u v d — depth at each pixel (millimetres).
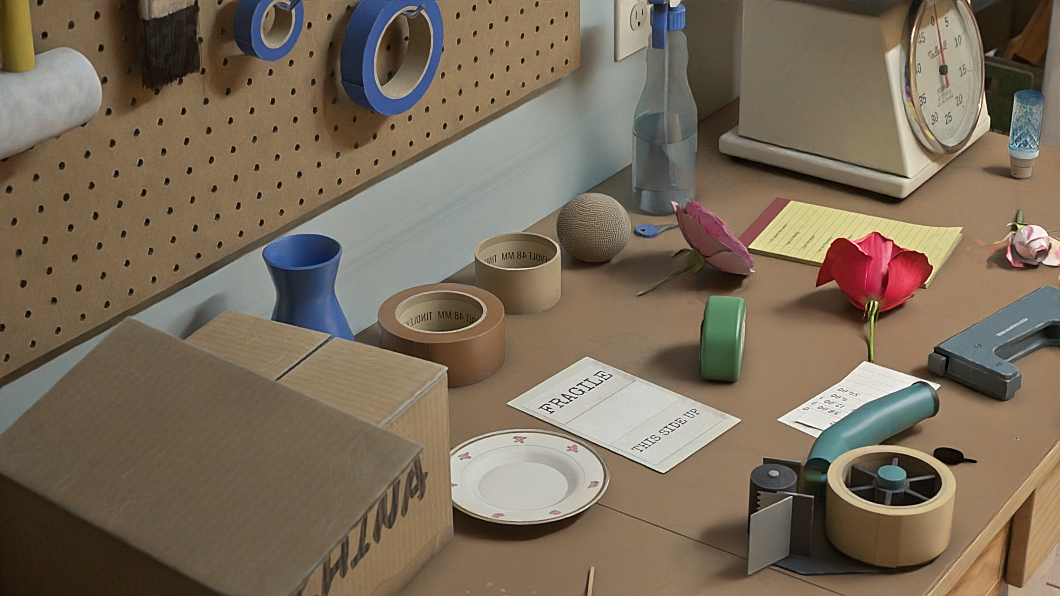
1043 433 1616
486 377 1712
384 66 1689
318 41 1606
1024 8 4442
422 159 1814
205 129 1519
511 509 1517
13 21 1276
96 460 1164
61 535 1155
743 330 1712
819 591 1423
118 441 1171
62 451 1177
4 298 1388
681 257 1924
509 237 1870
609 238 1881
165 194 1500
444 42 1754
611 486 1554
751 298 1843
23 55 1291
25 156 1369
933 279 1873
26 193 1379
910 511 1420
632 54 2086
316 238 1588
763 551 1466
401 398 1376
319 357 1429
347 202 1735
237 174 1565
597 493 1517
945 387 1687
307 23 1624
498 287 1811
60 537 1157
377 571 1388
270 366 1419
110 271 1472
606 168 2103
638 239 1962
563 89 1988
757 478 1458
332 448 1123
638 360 1738
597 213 1880
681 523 1506
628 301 1841
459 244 1903
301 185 1637
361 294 1790
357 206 1749
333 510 1088
